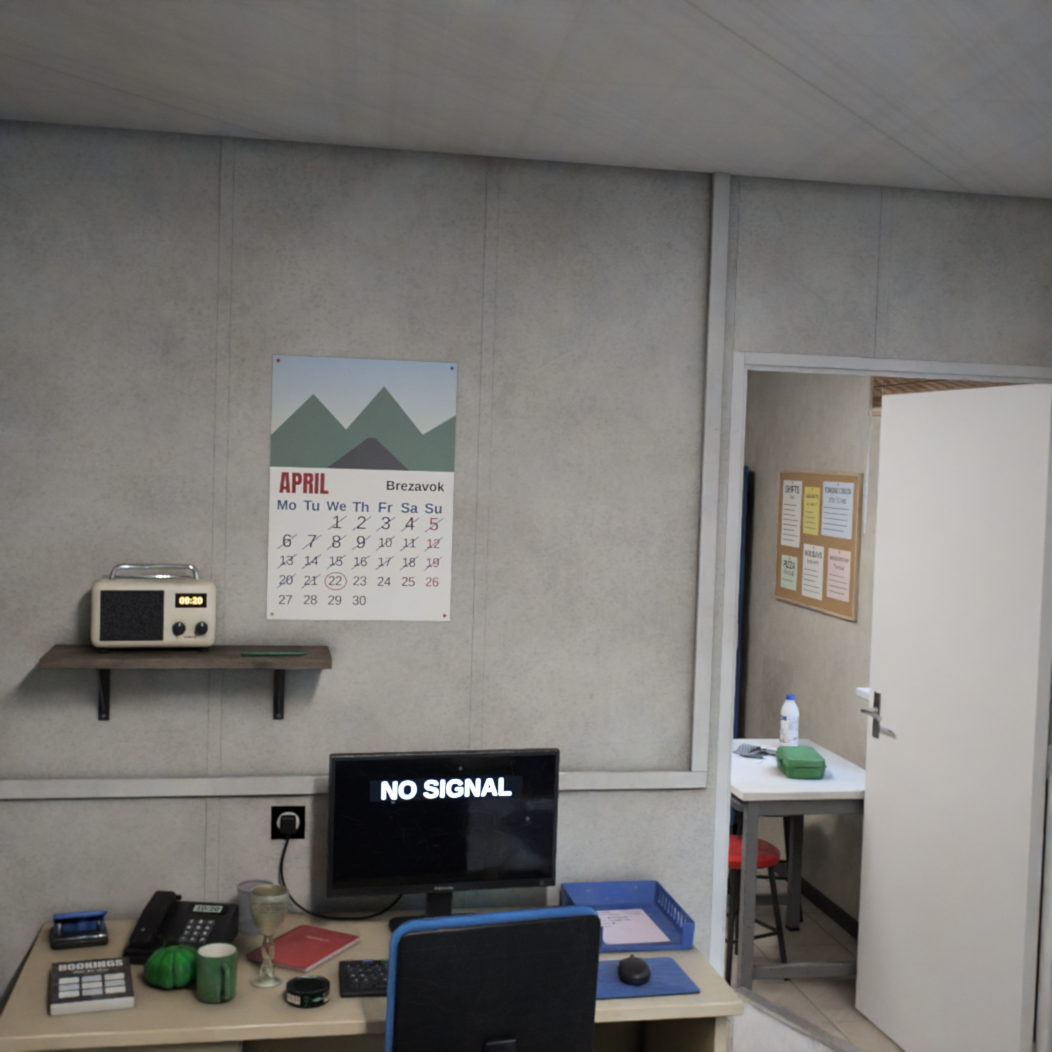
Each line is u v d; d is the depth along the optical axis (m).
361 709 3.089
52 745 2.962
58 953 2.787
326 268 3.025
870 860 4.369
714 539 3.212
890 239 3.279
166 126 2.897
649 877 3.241
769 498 6.115
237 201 2.981
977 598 3.790
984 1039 3.708
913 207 3.286
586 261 3.137
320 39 2.248
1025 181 3.166
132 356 2.954
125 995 2.533
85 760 2.977
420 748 3.119
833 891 5.337
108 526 2.962
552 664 3.169
